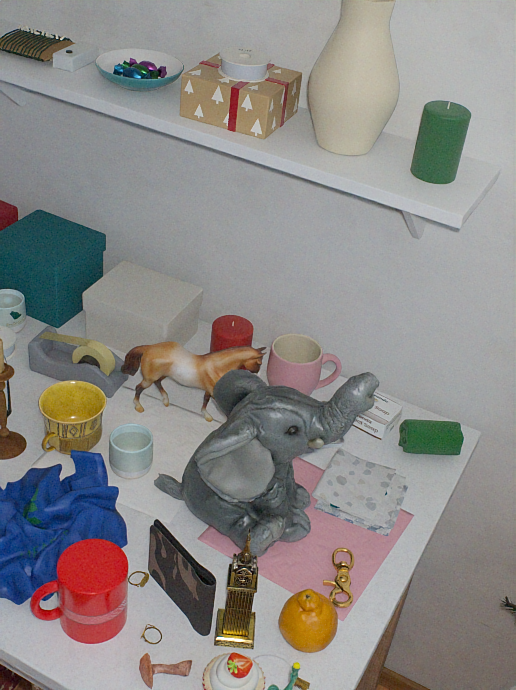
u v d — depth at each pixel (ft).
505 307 4.283
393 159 3.880
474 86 3.828
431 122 3.592
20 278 4.886
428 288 4.432
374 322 4.688
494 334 4.384
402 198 3.595
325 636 3.336
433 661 5.797
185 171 4.782
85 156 5.061
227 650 3.410
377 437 4.484
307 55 4.121
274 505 3.725
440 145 3.620
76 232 5.011
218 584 3.658
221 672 3.121
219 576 3.692
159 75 4.257
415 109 4.004
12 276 4.909
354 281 4.620
